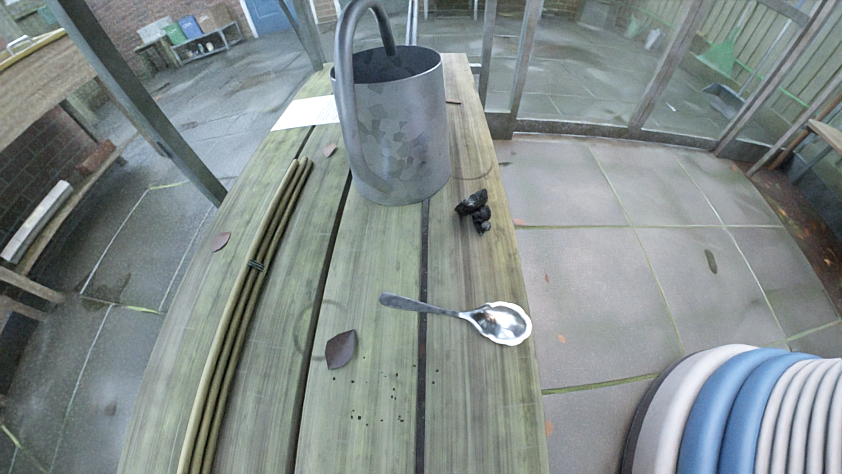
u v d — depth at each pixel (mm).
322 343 220
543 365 501
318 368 207
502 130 921
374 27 2226
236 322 217
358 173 193
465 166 347
